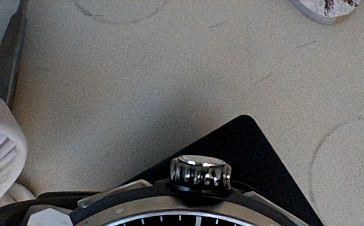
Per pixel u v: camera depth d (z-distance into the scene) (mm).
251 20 403
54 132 371
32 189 360
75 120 374
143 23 397
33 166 364
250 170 277
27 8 395
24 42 387
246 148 280
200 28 399
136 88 383
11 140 207
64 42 389
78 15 396
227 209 79
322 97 390
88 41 391
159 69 388
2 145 229
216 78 389
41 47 387
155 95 383
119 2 400
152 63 389
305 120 384
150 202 79
